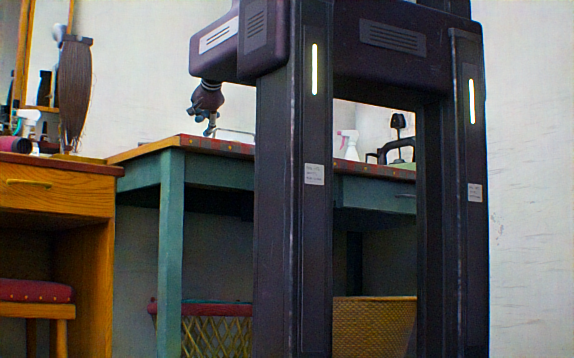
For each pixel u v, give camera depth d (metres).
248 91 2.928
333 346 2.523
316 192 1.296
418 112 1.577
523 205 2.538
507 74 2.645
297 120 1.299
